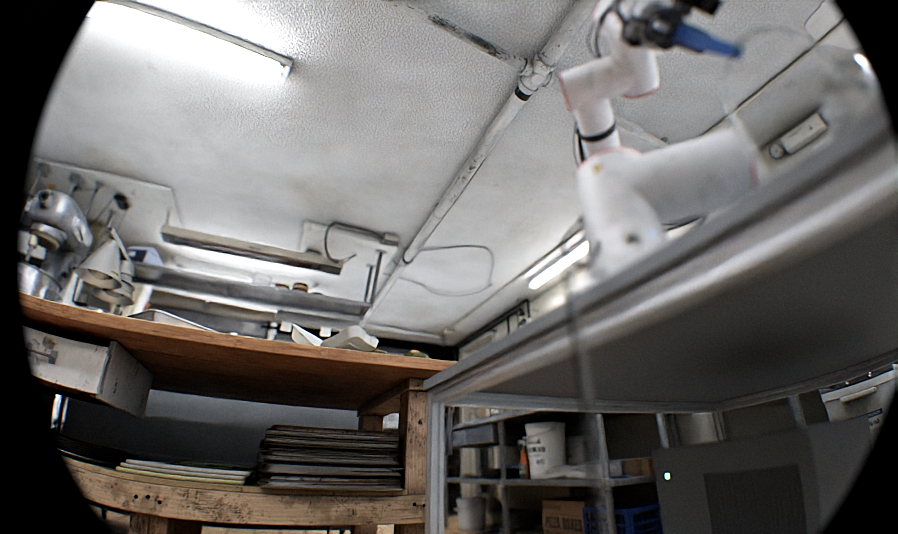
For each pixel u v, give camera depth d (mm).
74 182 2183
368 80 1789
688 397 1335
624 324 496
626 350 743
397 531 1285
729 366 917
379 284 3742
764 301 540
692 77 1765
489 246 3140
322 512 1129
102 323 972
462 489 4647
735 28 1528
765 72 1710
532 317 4066
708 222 393
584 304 548
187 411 2008
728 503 668
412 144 2155
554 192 2544
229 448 2026
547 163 2303
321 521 1117
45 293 1477
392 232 2938
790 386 1261
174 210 2595
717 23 1516
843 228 298
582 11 1404
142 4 1357
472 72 1765
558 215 2773
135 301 3238
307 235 2861
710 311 568
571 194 2564
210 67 1671
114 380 1100
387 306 4237
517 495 3669
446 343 5478
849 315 621
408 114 1972
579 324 489
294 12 1482
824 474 551
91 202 2220
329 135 2082
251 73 1719
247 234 2928
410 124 2030
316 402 1996
